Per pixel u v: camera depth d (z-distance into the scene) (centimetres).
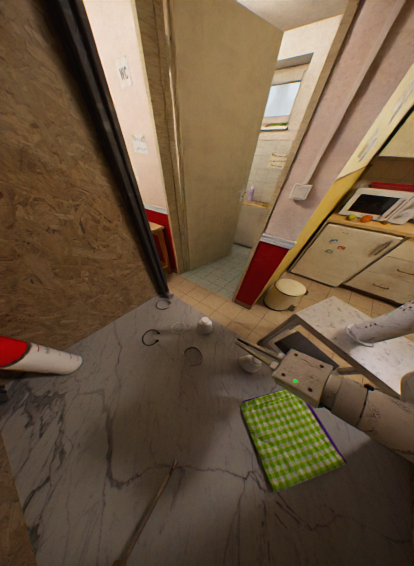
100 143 27.1
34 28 17.7
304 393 25.0
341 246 146.9
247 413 38.4
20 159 22.3
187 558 25.1
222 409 39.5
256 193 211.1
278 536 26.6
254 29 80.7
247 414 38.3
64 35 18.6
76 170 27.1
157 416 38.3
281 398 41.0
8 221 25.1
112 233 38.3
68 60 20.3
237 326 140.2
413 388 20.2
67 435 35.5
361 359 59.8
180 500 29.2
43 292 35.3
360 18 37.3
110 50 72.6
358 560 25.2
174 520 27.6
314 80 126.7
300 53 122.2
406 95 58.9
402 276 137.4
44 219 28.0
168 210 124.1
